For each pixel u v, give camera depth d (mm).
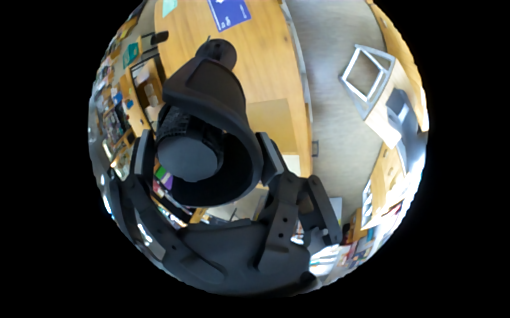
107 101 3837
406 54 246
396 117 374
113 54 1401
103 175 2334
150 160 71
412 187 426
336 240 53
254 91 578
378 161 1336
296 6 886
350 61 1029
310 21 948
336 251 2953
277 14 367
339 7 703
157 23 459
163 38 485
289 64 471
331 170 1877
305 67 1250
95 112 2493
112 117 2008
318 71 1225
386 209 770
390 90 405
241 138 71
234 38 467
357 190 1958
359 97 1190
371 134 1341
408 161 224
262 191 2762
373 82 1021
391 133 509
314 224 72
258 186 983
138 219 3785
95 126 2651
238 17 405
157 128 95
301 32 1052
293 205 66
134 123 1664
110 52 1152
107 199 1059
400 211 445
